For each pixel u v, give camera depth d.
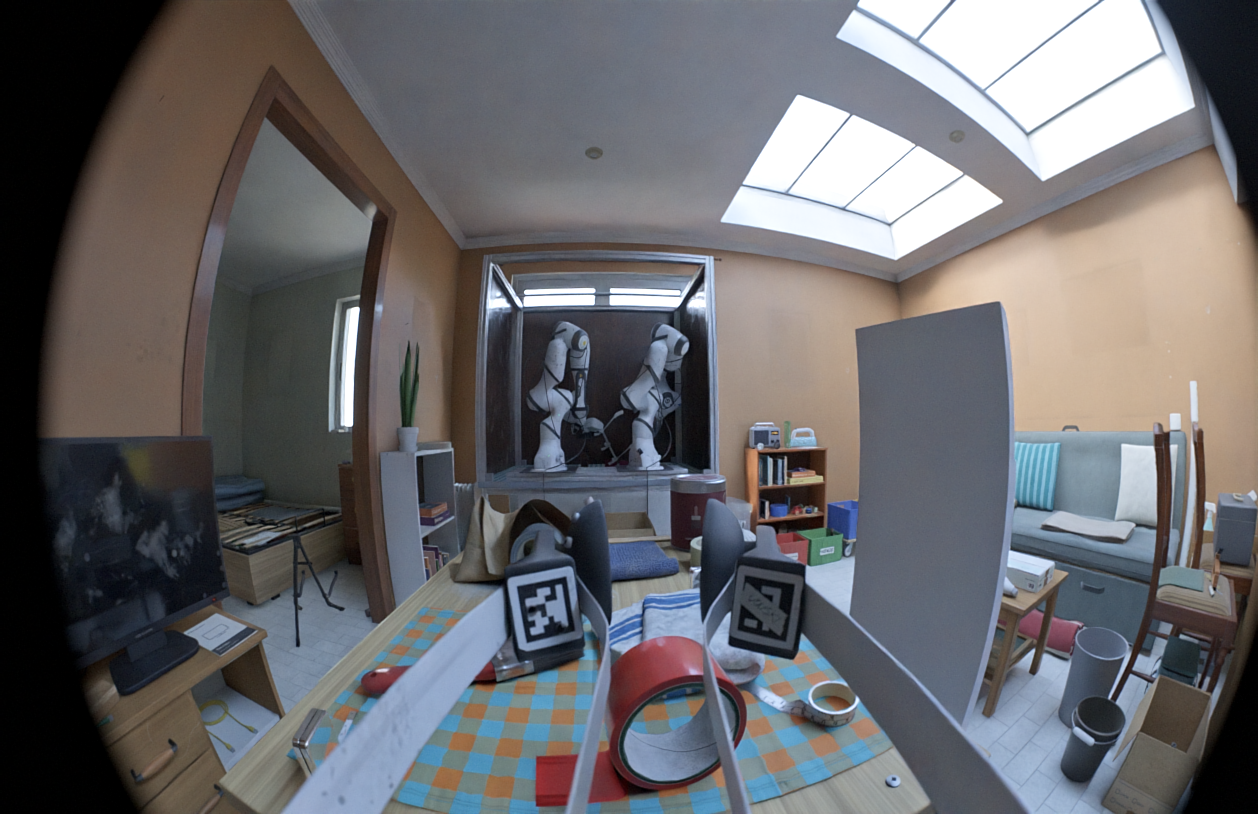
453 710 0.227
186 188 0.294
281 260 2.051
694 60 1.230
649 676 0.183
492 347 2.042
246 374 2.297
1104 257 1.062
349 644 1.255
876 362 0.882
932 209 2.407
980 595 0.594
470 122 1.453
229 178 0.450
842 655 0.065
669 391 2.237
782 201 2.817
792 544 2.560
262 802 0.065
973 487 0.639
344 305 2.632
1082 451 1.321
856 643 0.060
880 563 0.859
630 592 0.503
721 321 3.083
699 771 0.181
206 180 0.361
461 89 1.216
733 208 2.745
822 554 2.600
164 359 0.342
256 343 2.324
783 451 2.838
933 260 2.801
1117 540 0.756
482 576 0.495
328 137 0.881
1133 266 0.838
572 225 2.731
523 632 0.082
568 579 0.092
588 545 0.110
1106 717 0.332
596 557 0.107
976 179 1.571
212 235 0.448
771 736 0.218
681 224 2.790
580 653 0.330
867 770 0.165
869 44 1.008
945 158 1.507
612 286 2.979
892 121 1.378
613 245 2.945
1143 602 0.523
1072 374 1.485
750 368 3.120
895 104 1.255
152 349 0.293
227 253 1.528
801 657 0.317
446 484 2.206
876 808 0.133
